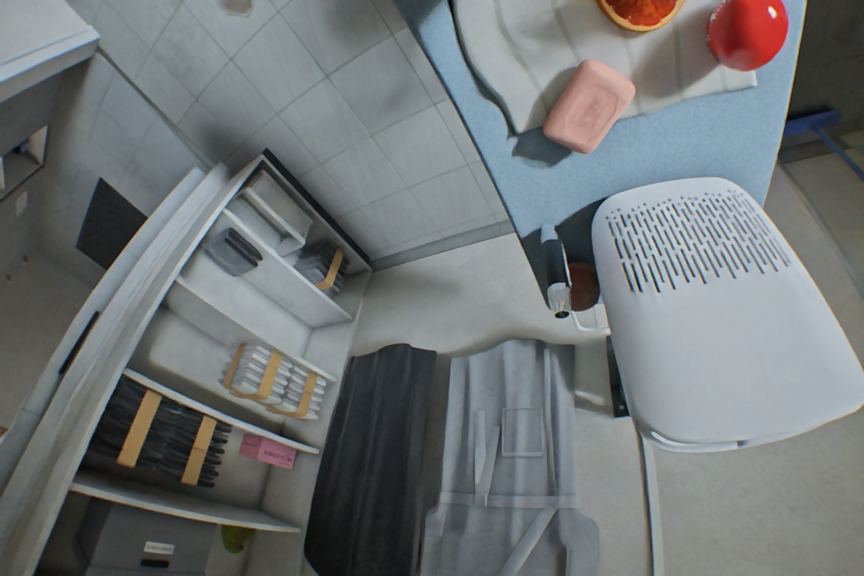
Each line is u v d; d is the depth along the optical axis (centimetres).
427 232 167.4
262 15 86.0
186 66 99.7
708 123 26.1
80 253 232.4
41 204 176.3
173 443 80.1
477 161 130.2
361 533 86.3
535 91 28.0
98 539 48.7
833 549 34.1
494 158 35.2
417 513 84.0
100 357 81.1
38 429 57.7
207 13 83.5
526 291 124.3
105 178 151.5
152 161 140.7
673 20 19.5
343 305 172.3
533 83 27.3
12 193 115.7
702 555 49.0
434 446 104.5
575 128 27.8
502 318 122.7
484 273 141.2
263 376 110.4
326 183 147.8
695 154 29.3
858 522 33.6
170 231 112.8
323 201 157.3
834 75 63.5
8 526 43.4
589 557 57.0
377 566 78.2
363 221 166.0
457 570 68.1
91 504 59.5
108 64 94.5
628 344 25.8
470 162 130.9
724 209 27.2
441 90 107.0
